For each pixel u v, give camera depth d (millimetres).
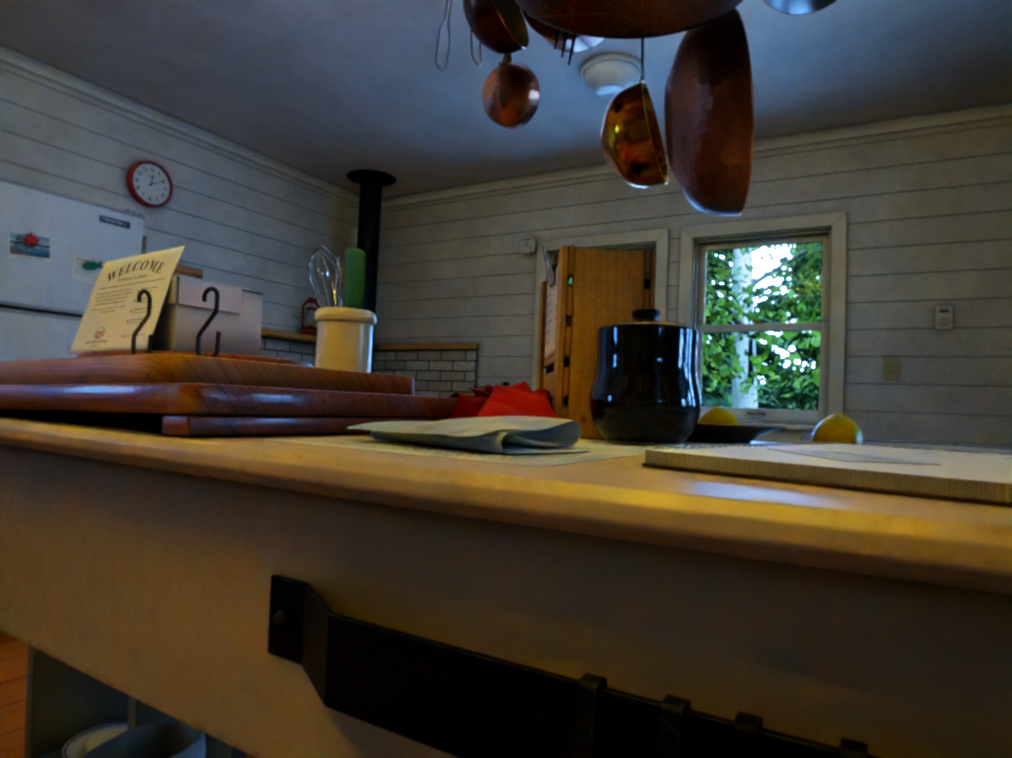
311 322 4620
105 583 504
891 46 2653
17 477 588
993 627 222
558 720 267
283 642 394
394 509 360
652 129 782
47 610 549
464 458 356
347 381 703
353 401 545
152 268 738
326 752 377
